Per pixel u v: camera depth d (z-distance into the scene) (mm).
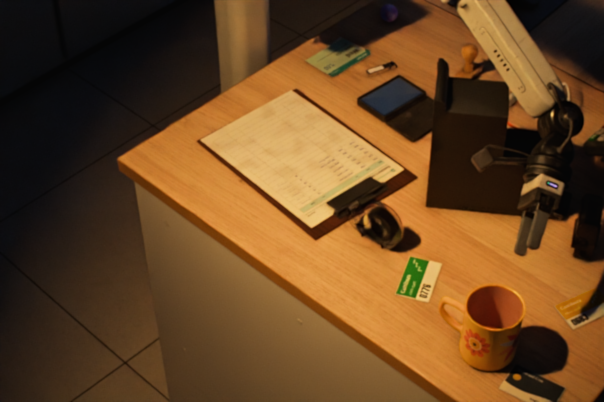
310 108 2023
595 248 1699
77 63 3416
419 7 2251
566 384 1551
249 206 1855
